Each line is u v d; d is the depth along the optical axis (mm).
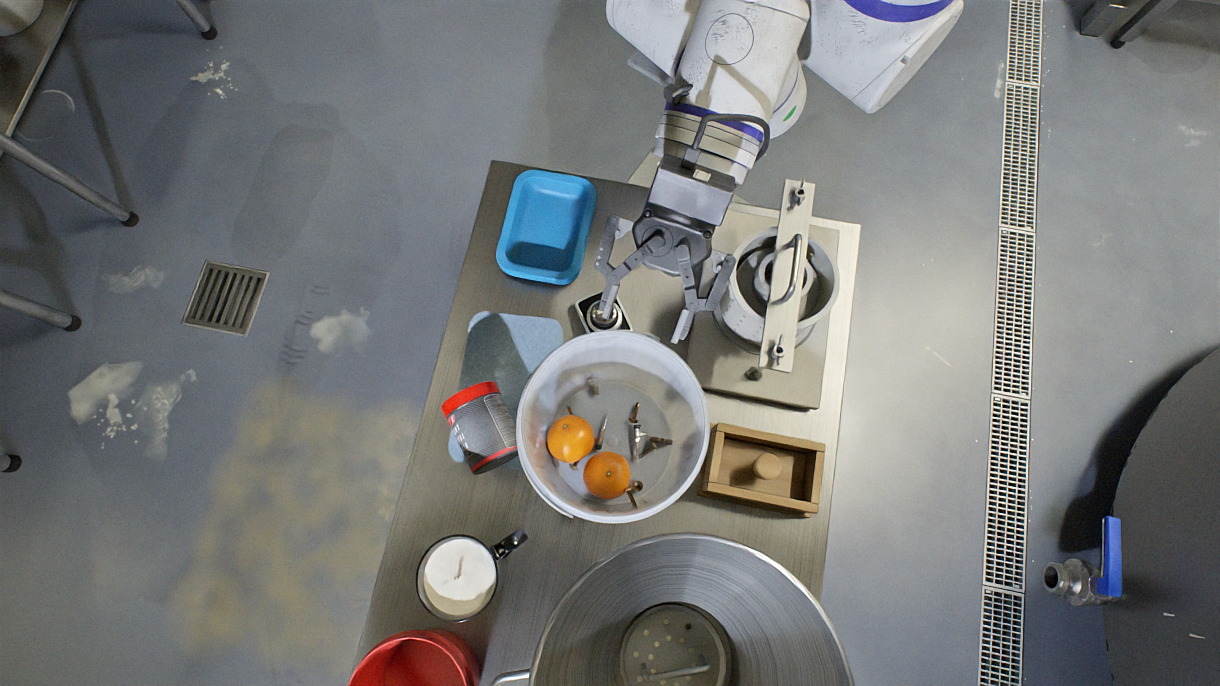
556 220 930
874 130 1957
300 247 1882
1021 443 1728
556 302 900
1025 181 1913
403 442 1730
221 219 1909
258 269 1866
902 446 1709
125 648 1606
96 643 1610
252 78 2035
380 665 754
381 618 796
